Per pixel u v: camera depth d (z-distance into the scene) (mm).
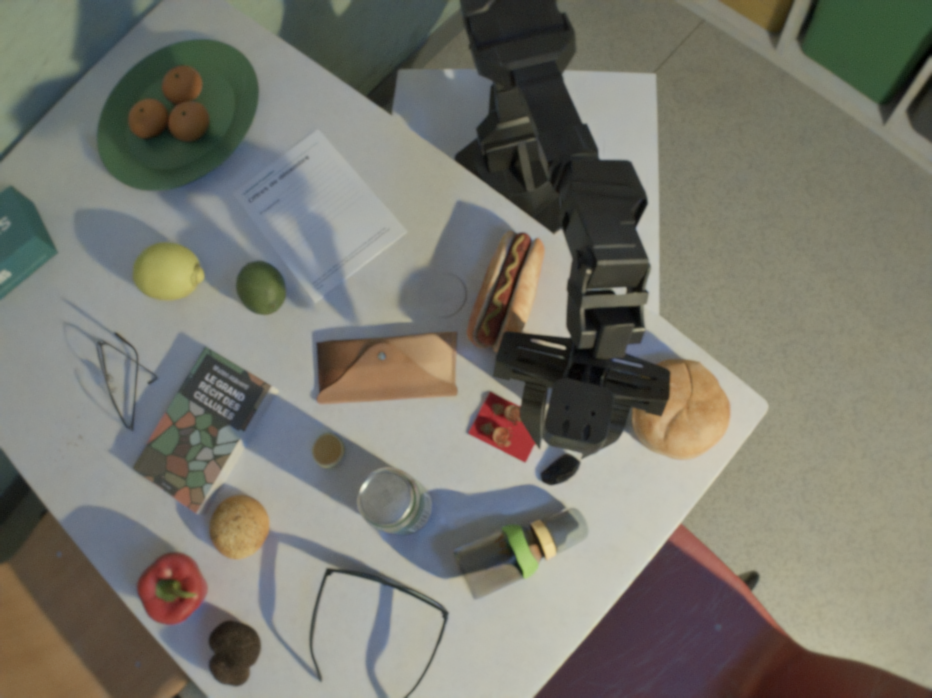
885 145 1715
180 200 1020
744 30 1795
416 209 974
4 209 985
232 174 1021
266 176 1011
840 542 1494
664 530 837
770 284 1656
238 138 1013
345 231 975
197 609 869
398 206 978
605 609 821
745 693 1020
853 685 852
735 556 1514
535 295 903
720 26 1840
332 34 1557
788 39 1711
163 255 920
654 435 822
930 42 1449
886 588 1456
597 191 591
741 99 1787
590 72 1198
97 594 1181
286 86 1051
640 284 589
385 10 1637
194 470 890
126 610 1169
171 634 864
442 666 824
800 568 1491
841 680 880
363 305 947
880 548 1480
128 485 920
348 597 855
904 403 1552
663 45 1851
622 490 854
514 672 814
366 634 842
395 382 907
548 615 827
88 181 1050
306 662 840
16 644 1093
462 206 968
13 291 1016
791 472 1544
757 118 1769
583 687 1067
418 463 888
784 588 1484
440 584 848
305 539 878
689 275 1683
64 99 1099
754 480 1550
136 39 1113
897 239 1650
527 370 632
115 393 955
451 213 967
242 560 880
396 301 944
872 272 1636
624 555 835
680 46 1845
